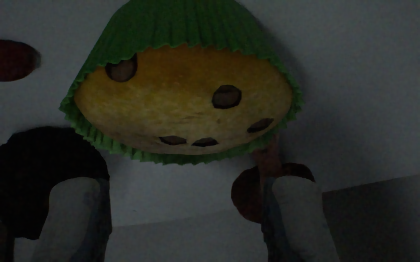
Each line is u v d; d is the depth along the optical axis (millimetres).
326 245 141
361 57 243
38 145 262
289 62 244
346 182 338
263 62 192
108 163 308
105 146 233
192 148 219
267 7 217
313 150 306
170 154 247
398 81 258
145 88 189
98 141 230
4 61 222
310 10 219
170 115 197
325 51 239
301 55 241
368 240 415
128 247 477
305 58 242
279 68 195
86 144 270
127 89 191
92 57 196
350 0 215
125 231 484
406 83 260
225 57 186
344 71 251
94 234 145
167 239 468
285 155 309
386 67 250
